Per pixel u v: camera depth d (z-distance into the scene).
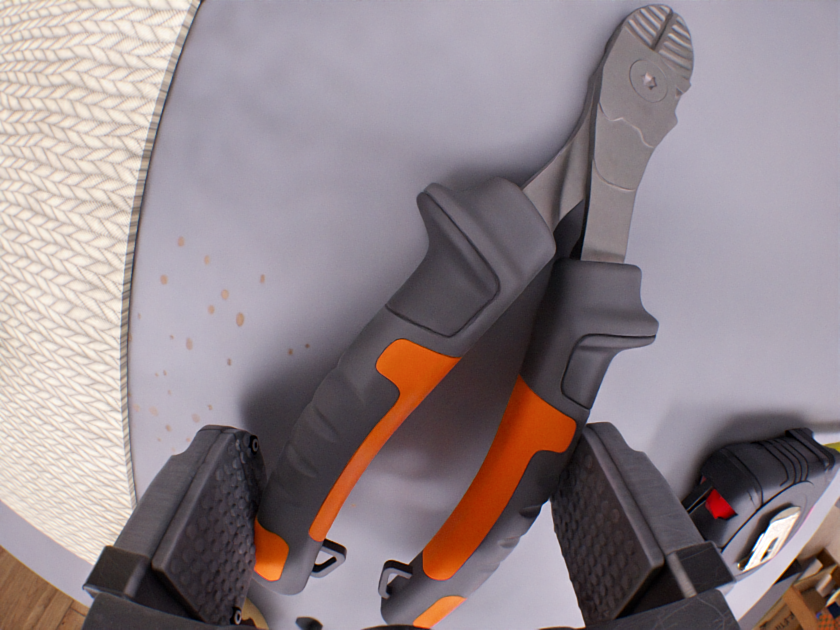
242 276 0.095
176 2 0.068
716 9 0.075
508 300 0.076
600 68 0.074
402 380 0.078
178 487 0.067
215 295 0.096
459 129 0.087
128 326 0.098
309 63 0.080
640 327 0.077
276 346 0.101
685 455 0.118
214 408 0.106
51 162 0.077
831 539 1.438
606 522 0.072
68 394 0.099
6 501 0.118
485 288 0.073
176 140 0.084
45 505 0.116
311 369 0.103
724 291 0.101
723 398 0.112
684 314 0.102
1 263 0.084
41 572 0.145
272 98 0.082
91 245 0.086
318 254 0.094
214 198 0.089
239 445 0.088
